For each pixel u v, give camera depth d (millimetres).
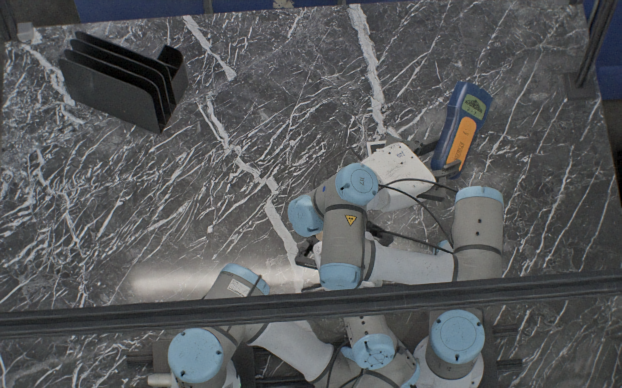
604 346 2395
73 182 2530
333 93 2601
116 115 2567
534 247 2472
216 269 2459
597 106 2588
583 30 2656
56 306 2431
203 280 2450
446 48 2640
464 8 2677
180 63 2581
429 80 2612
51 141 2564
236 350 2370
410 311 1754
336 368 2264
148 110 2476
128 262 2465
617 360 2384
